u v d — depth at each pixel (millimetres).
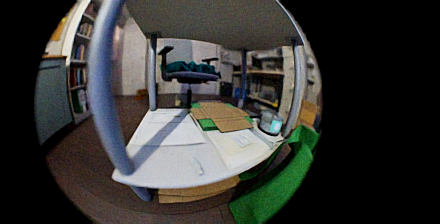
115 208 121
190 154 221
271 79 1299
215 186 258
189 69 685
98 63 76
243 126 316
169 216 148
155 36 402
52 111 202
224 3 129
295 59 109
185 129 333
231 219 95
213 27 301
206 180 142
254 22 158
